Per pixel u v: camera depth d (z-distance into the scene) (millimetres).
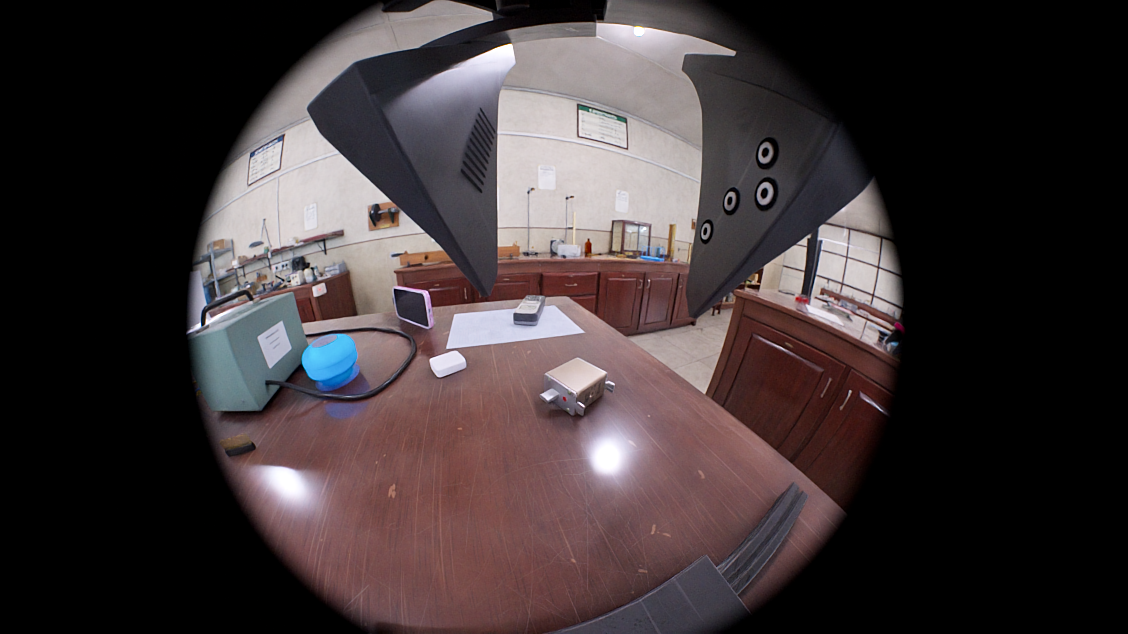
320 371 184
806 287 2923
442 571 69
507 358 307
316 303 1354
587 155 2307
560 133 2118
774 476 99
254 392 112
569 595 62
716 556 64
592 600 58
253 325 126
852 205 1387
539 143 2109
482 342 351
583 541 94
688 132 2260
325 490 89
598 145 2274
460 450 160
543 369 283
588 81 1583
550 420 200
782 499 67
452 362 269
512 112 1875
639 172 2566
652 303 2368
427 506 108
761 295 827
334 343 209
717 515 91
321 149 1276
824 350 464
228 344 82
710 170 50
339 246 1806
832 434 358
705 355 2009
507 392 238
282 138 910
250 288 1081
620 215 2722
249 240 1157
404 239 2067
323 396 180
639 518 105
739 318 913
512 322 435
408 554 73
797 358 591
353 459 126
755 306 816
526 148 2096
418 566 67
